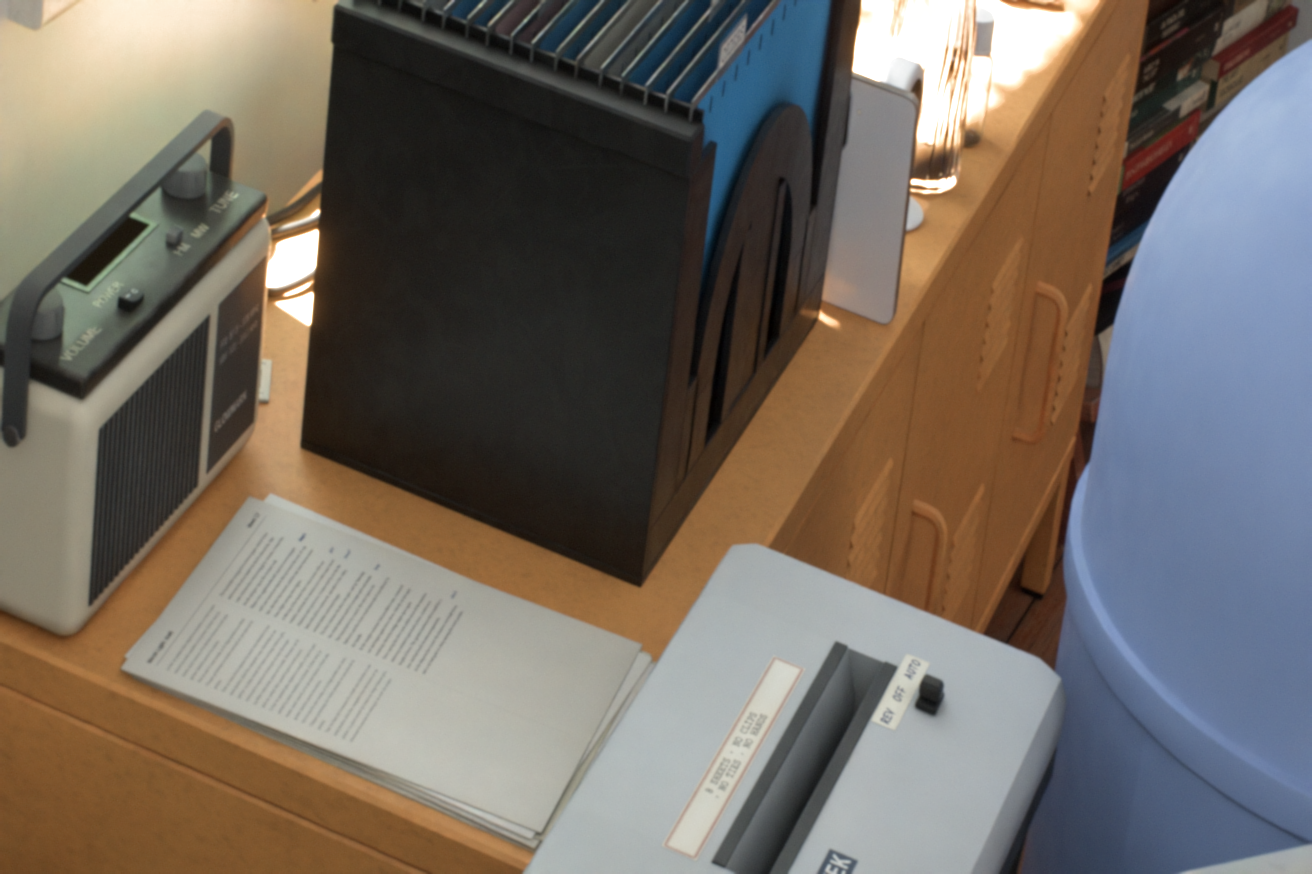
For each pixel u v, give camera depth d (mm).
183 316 2471
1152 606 2321
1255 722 2269
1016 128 3253
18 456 2381
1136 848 2360
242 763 2380
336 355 2622
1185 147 4098
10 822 2465
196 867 2420
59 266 2373
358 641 2469
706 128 2526
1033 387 3602
